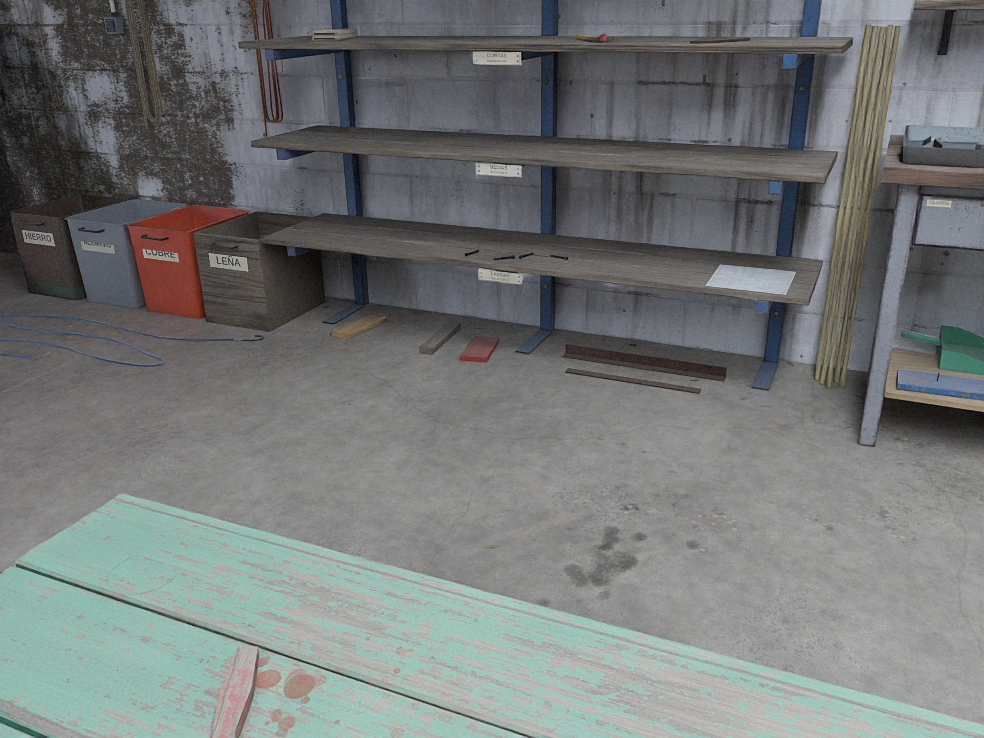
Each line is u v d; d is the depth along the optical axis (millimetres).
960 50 2750
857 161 2929
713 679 767
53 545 973
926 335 2982
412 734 716
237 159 4065
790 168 2691
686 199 3276
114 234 3898
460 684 767
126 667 794
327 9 3596
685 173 2746
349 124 3699
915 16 2766
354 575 913
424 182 3706
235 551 956
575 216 3482
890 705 736
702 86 3108
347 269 4036
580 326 3651
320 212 3985
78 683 776
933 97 2827
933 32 2762
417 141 3304
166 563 938
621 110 3254
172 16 3922
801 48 2483
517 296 3721
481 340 3543
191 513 1028
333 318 3855
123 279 3988
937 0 2542
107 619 855
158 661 800
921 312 3081
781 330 3273
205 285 3783
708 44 2588
